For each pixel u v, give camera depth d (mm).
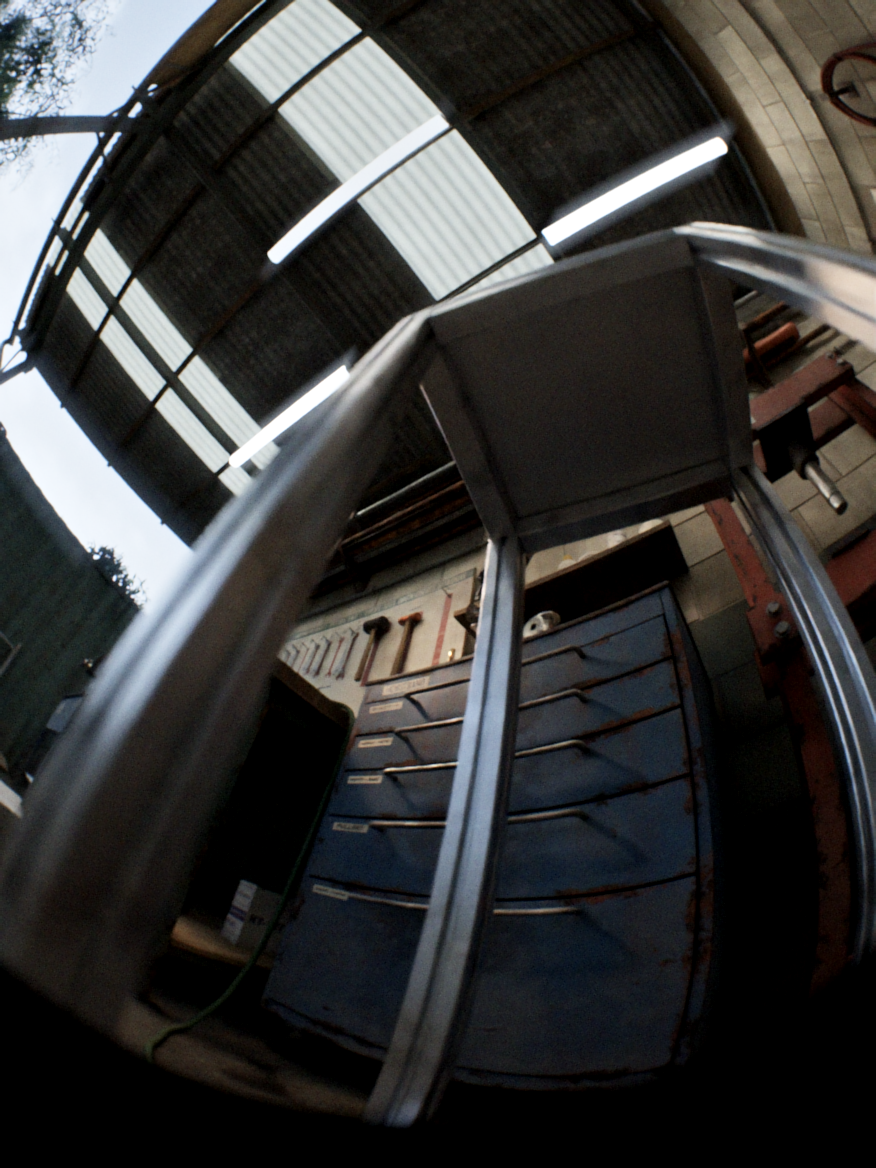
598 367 503
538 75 1709
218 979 410
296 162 2169
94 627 3250
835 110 699
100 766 74
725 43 989
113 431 3456
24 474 3182
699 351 465
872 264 133
